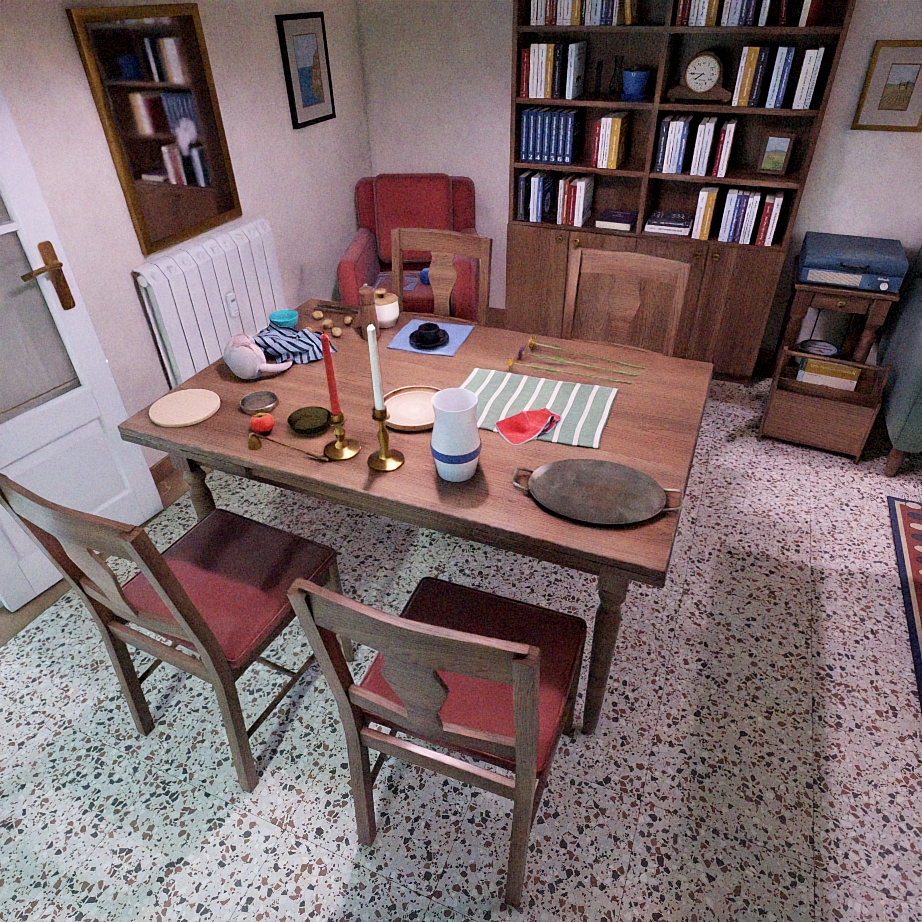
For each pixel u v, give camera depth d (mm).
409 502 1416
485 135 3370
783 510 2517
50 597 2218
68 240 2132
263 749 1765
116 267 2320
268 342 1940
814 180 2924
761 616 2103
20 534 2105
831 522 2458
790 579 2230
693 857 1532
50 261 1921
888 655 1976
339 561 2334
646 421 1659
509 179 3145
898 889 1471
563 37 2970
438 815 1618
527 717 1016
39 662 2004
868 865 1512
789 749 1741
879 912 1436
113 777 1709
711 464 2761
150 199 2362
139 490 2446
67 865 1539
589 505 1392
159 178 2378
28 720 1846
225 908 1462
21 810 1644
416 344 1985
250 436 1571
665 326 3228
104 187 2210
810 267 2748
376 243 3548
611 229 3116
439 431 1404
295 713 1850
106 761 1745
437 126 3440
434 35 3198
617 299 2310
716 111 2668
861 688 1886
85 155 2123
